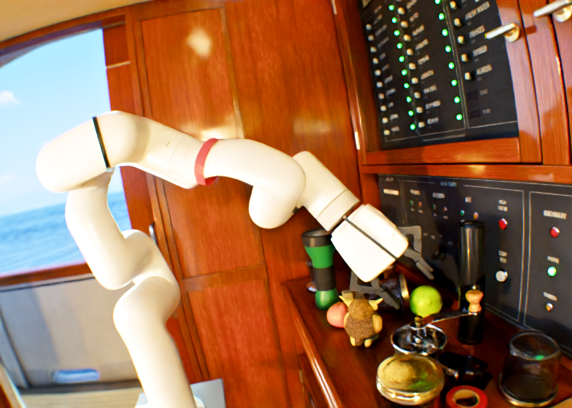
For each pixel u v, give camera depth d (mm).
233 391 1030
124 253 536
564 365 338
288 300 797
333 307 654
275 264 990
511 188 437
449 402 358
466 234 468
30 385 1792
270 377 1043
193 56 871
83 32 852
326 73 935
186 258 947
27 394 1702
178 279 949
